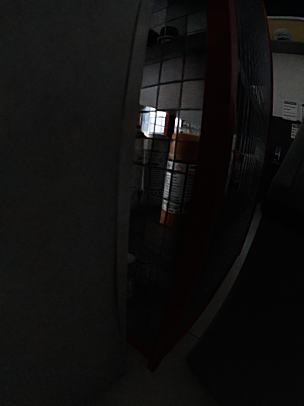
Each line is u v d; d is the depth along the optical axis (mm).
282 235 192
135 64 113
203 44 157
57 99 82
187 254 199
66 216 111
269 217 211
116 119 120
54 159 94
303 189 164
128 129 132
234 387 193
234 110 151
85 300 144
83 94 93
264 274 213
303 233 158
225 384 220
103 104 107
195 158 323
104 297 165
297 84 1411
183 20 376
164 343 268
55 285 113
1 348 69
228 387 208
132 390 279
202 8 293
